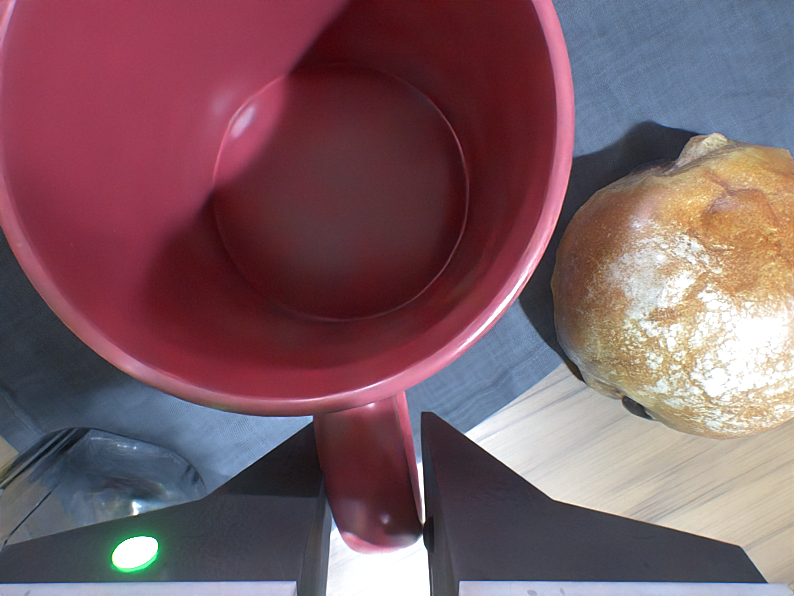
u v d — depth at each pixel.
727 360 0.173
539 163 0.089
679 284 0.173
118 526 0.080
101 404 0.208
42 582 0.070
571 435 0.236
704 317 0.171
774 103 0.228
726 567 0.074
